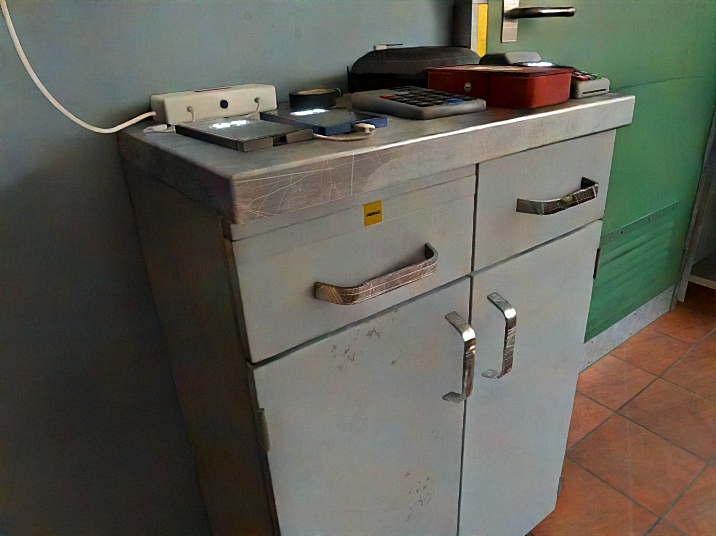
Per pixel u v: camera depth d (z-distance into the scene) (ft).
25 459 2.321
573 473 4.128
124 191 2.227
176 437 2.775
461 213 1.872
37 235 2.075
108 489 2.625
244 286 1.428
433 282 1.899
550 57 3.421
